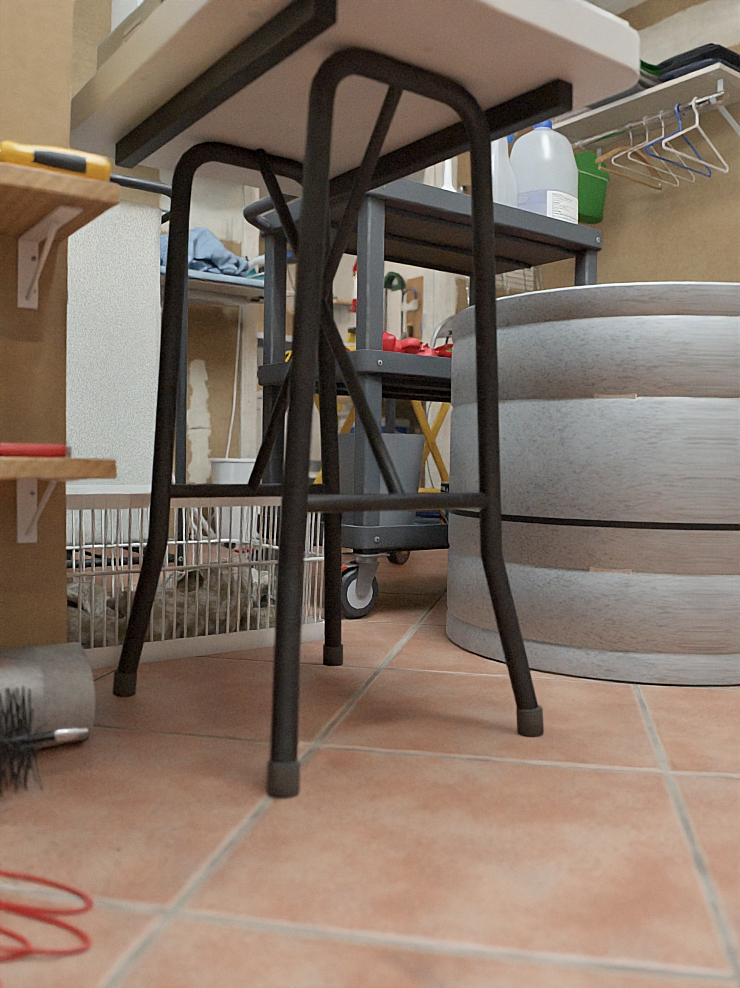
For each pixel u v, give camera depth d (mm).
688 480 1172
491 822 730
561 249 1985
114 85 942
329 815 740
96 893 594
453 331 1479
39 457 796
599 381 1201
